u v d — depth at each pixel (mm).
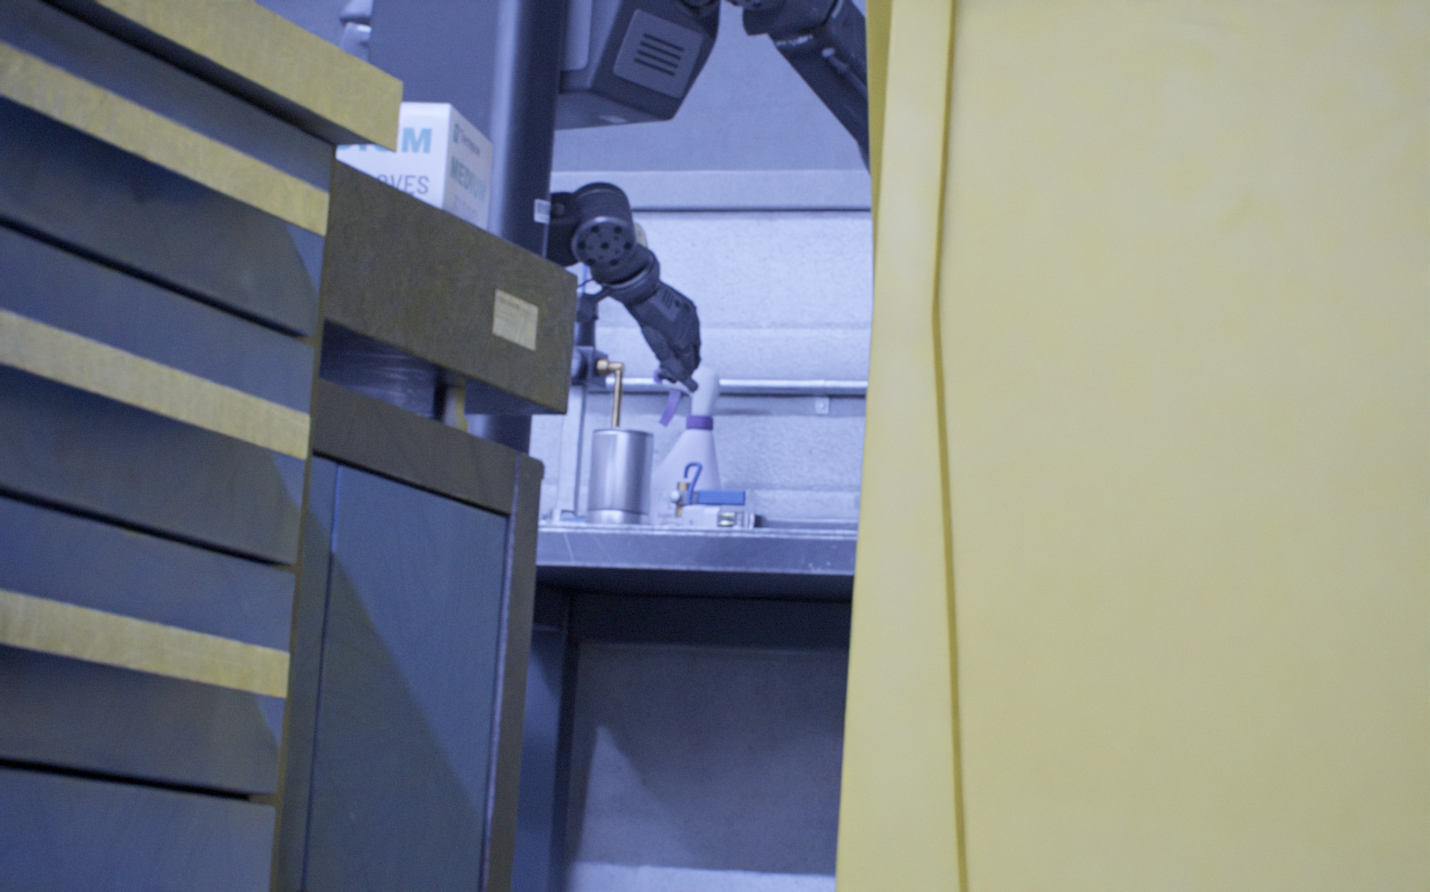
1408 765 2498
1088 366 2554
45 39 1803
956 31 2590
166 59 1943
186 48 1898
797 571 4096
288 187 1955
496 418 3686
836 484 4870
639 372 4986
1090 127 2573
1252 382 2540
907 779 2515
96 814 1858
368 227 2475
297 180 1964
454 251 2594
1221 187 2558
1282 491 2529
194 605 1943
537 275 2720
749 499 4908
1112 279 2559
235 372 1978
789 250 4938
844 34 3889
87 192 1840
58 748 1825
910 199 2560
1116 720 2524
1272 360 2540
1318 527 2523
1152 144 2566
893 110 2569
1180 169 2562
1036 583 2541
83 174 1836
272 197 1939
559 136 8497
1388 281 2537
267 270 2008
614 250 3962
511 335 2680
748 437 4920
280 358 2023
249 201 1917
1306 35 2563
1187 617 2527
